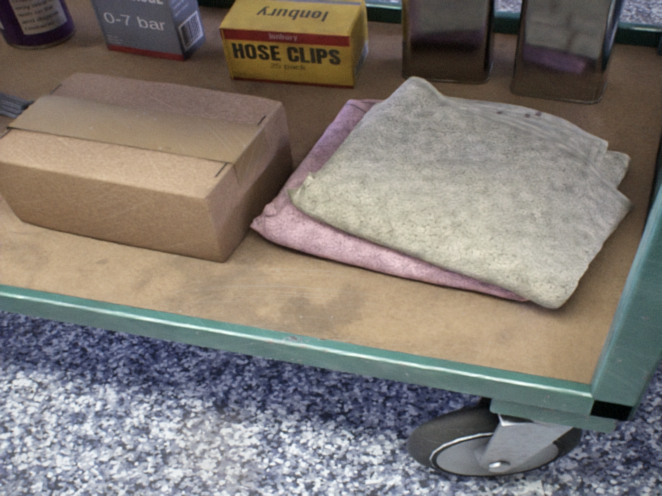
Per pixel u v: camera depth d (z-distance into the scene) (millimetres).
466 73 817
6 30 894
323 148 716
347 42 786
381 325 631
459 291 649
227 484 754
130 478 763
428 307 640
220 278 671
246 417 800
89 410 815
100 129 670
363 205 634
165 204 632
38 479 767
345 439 779
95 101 696
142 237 681
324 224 664
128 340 870
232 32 801
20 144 664
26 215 710
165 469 767
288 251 687
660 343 487
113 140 660
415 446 689
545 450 707
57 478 767
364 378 824
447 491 739
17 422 809
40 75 875
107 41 888
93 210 669
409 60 818
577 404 568
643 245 432
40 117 685
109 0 840
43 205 687
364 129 683
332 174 648
